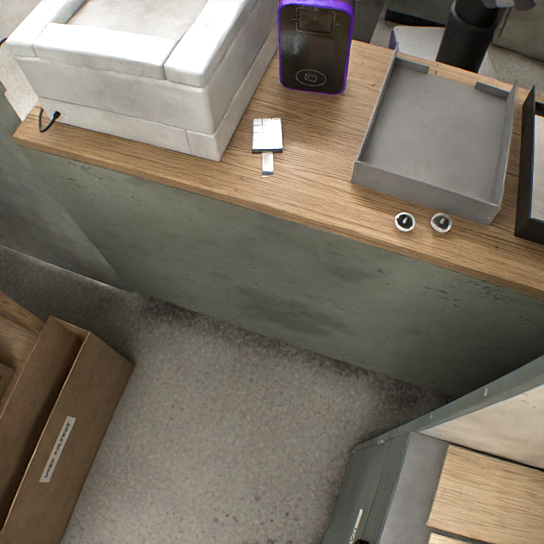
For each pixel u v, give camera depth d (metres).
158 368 1.651
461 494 0.680
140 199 0.974
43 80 0.790
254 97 0.918
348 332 1.271
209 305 1.507
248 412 1.582
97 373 1.385
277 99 0.914
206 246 1.079
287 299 1.206
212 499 1.476
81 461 1.437
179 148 0.853
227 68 0.742
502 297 0.809
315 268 0.980
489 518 0.662
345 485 1.296
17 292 1.783
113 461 1.530
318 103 0.907
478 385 1.298
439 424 0.626
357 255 0.866
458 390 1.407
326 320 1.246
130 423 1.579
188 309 1.729
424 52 1.826
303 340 1.491
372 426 1.548
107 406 1.522
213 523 1.446
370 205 0.813
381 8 2.340
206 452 1.535
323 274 0.993
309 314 1.250
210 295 1.406
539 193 0.807
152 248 1.217
